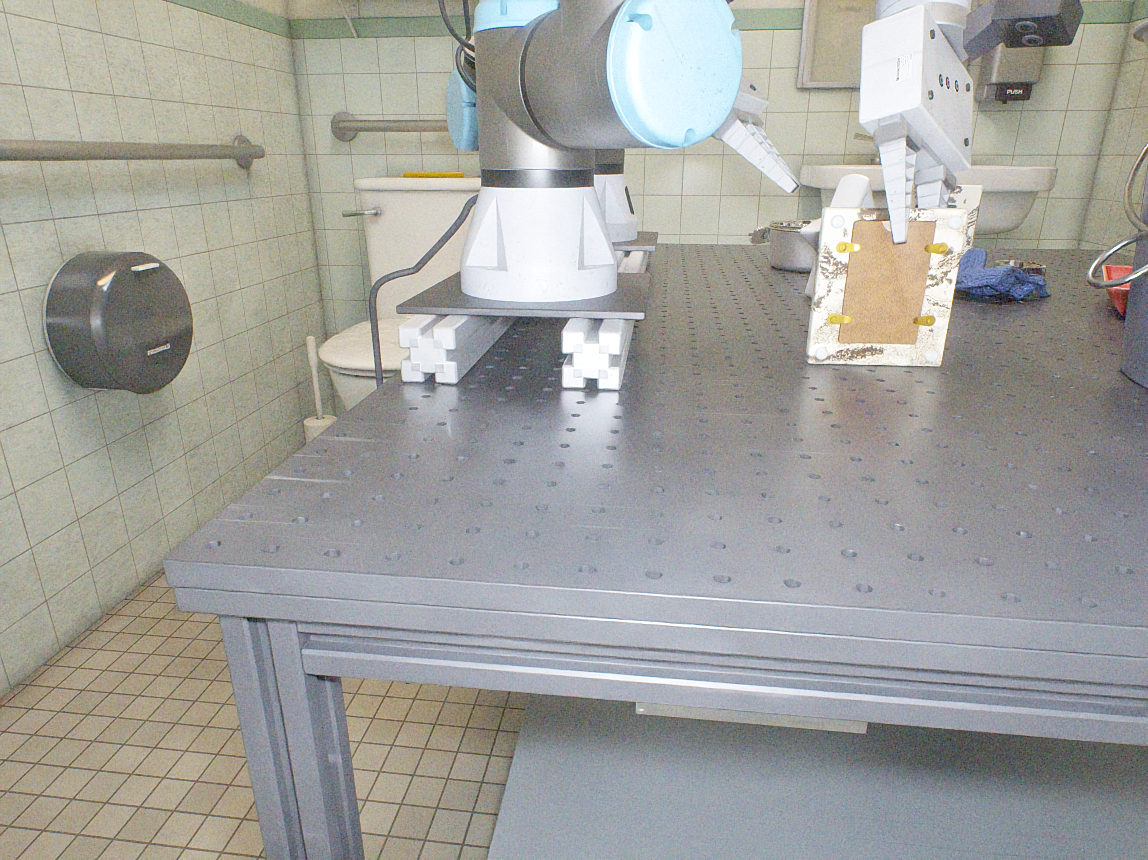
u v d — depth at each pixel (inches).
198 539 11.91
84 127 53.47
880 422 17.14
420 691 49.41
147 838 38.77
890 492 13.59
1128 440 16.07
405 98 82.12
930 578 10.83
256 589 11.27
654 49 15.79
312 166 86.03
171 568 11.34
